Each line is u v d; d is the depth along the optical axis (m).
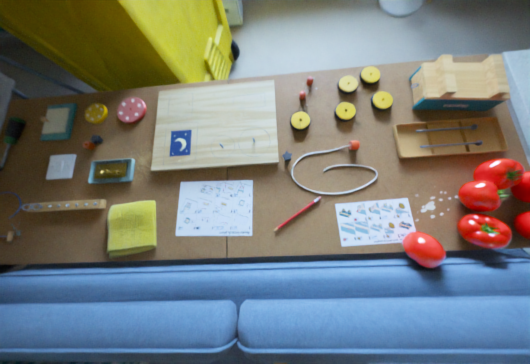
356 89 0.551
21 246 0.538
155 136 0.562
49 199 0.564
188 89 0.591
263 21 1.592
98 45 0.664
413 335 0.328
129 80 0.848
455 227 0.459
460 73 0.484
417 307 0.349
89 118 0.603
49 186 0.574
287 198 0.508
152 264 0.527
